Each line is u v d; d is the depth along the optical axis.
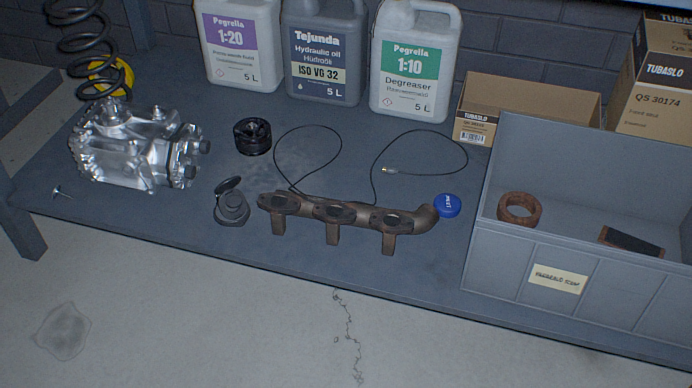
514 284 1.022
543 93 1.405
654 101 1.169
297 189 1.261
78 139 1.174
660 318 0.964
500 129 1.096
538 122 1.124
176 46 1.739
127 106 1.260
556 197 1.233
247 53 1.434
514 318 1.041
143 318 1.274
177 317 1.276
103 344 1.229
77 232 1.446
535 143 1.158
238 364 1.198
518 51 1.441
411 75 1.344
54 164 1.324
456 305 1.061
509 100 1.445
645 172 1.122
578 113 1.414
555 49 1.410
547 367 1.193
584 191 1.199
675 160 1.084
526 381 1.171
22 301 1.304
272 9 1.375
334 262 1.129
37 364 1.196
